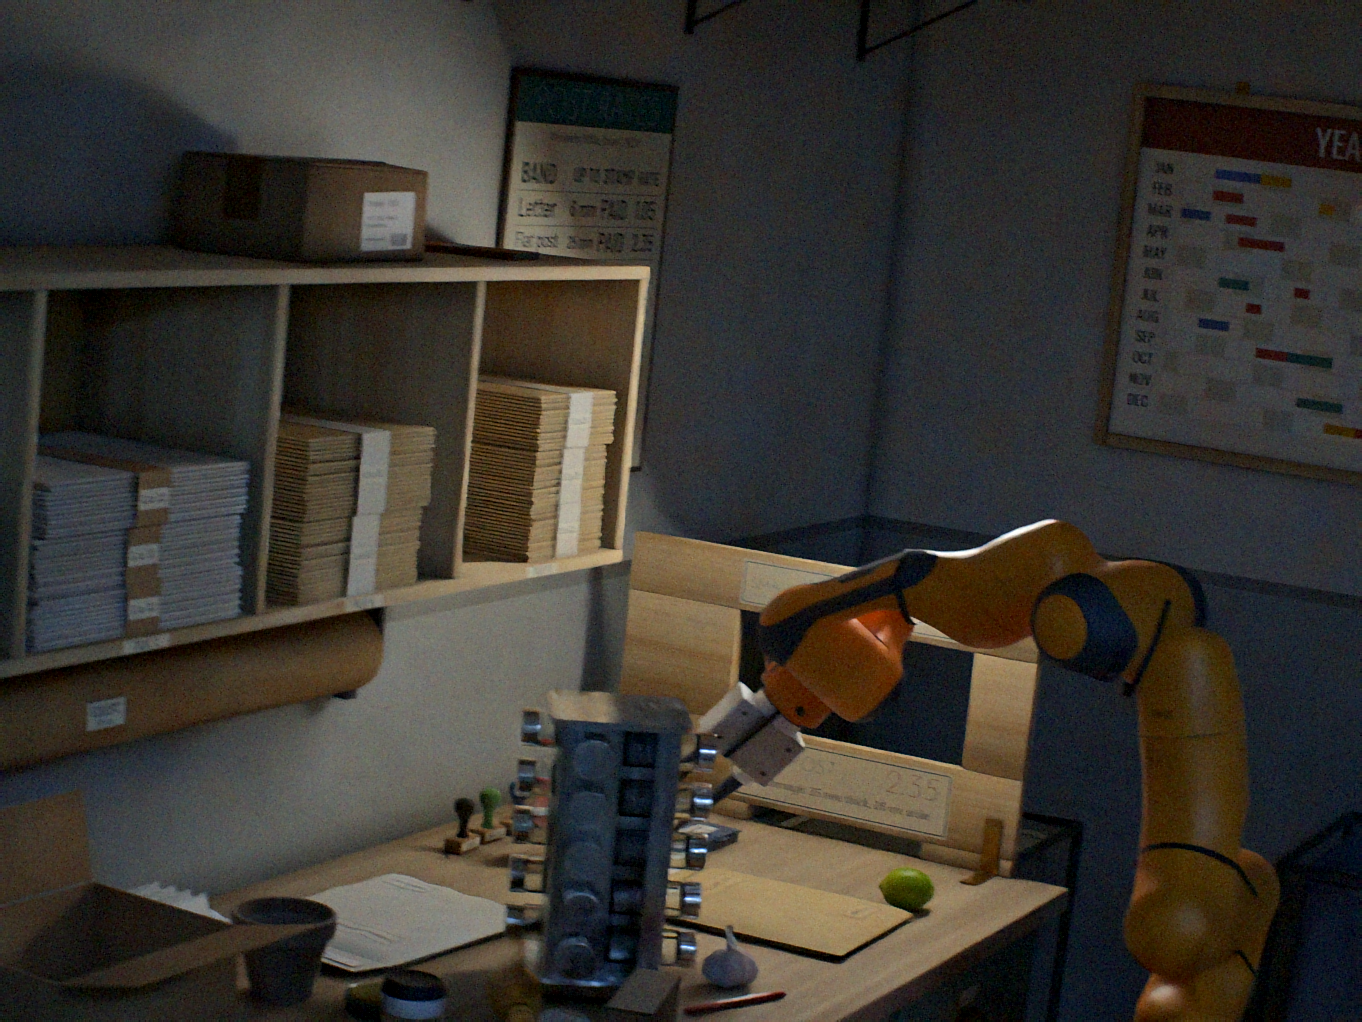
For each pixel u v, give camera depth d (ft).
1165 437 14.532
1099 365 14.703
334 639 10.093
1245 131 14.161
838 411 14.901
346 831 11.268
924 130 15.079
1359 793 14.183
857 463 15.230
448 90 11.072
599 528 10.990
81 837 9.057
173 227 9.656
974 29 14.879
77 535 8.121
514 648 12.253
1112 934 14.936
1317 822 14.310
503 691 12.225
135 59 9.305
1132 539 14.696
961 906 11.316
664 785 9.550
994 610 9.310
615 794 9.536
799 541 14.721
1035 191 14.793
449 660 11.782
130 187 9.405
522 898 10.843
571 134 11.930
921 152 15.099
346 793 11.226
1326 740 14.251
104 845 9.843
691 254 13.138
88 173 9.191
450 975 9.767
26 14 8.764
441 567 10.018
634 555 12.594
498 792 11.612
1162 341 14.494
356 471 9.374
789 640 9.817
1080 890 15.009
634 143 12.429
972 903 11.376
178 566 8.574
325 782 11.077
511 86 11.474
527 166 11.654
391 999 8.556
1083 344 14.737
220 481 8.711
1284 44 14.032
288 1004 9.249
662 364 13.057
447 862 11.255
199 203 9.317
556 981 9.601
